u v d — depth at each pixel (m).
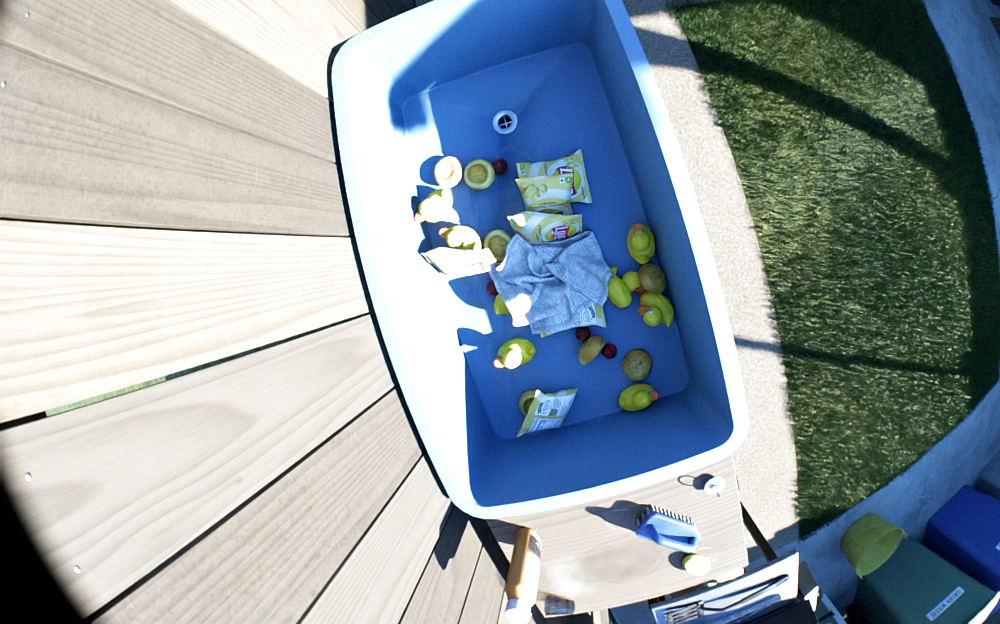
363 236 0.575
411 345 0.602
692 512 0.574
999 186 1.372
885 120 1.387
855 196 1.374
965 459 1.303
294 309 0.398
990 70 1.403
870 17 1.401
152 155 0.204
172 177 0.232
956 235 1.364
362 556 0.309
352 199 0.577
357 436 0.429
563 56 0.869
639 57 0.584
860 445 1.329
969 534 0.874
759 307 1.360
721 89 1.381
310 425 0.349
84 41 0.090
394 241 0.661
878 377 1.333
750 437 1.340
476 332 0.847
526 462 0.701
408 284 0.669
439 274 0.847
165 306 0.199
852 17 1.408
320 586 0.219
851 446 1.330
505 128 0.862
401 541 0.397
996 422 1.307
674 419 0.713
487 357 0.844
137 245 0.177
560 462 0.671
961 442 1.311
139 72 0.176
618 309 0.847
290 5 0.479
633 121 0.693
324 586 0.228
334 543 0.281
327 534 0.280
